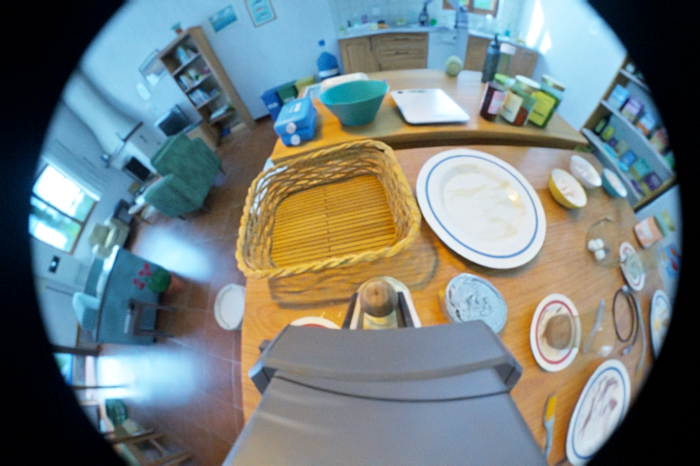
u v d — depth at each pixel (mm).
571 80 697
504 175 263
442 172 287
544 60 875
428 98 394
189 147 1181
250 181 1589
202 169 1372
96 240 1233
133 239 1840
